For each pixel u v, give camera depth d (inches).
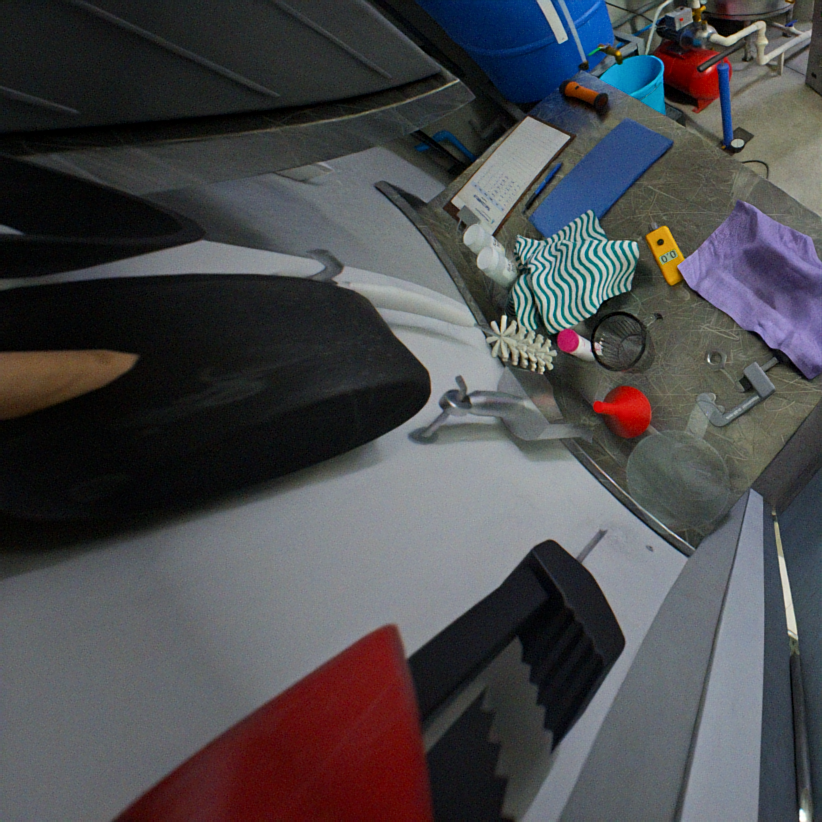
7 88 8.09
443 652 4.14
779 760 8.74
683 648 9.07
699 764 7.09
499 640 4.44
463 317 12.12
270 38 8.81
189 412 4.73
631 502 16.42
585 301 19.86
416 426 7.63
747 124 72.11
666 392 21.75
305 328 5.68
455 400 7.71
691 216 26.05
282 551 5.25
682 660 8.73
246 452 4.98
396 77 10.03
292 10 8.71
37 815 3.92
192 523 5.22
